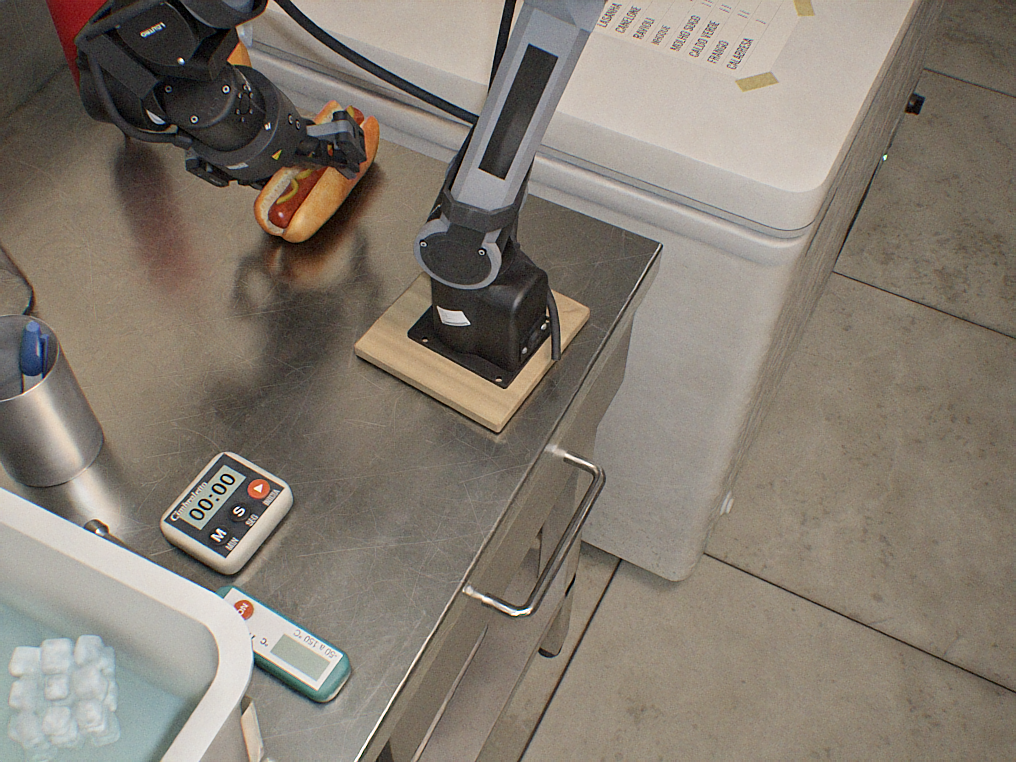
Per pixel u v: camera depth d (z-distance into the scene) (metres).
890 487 1.846
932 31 1.939
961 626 1.706
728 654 1.674
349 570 0.800
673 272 1.163
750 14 1.165
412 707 0.814
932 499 1.834
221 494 0.809
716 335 1.204
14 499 0.636
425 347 0.899
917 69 1.984
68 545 0.619
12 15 1.030
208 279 0.956
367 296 0.947
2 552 0.667
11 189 1.014
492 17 1.156
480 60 1.116
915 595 1.735
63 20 0.925
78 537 0.622
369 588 0.792
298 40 1.172
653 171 1.074
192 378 0.895
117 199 1.009
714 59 1.122
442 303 0.855
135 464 0.848
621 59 1.120
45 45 1.080
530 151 0.716
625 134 1.061
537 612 1.450
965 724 1.618
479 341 0.874
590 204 1.147
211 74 0.746
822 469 1.865
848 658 1.673
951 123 2.365
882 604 1.725
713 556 1.771
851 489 1.843
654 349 1.271
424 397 0.888
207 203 1.007
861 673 1.660
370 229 0.992
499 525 0.826
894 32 1.155
